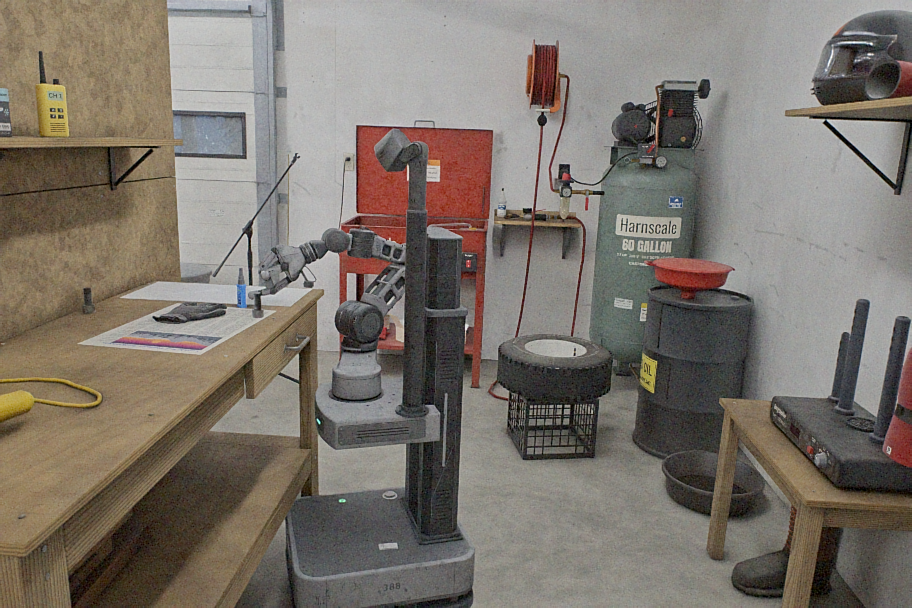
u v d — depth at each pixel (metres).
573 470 3.056
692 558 2.429
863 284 2.305
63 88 1.589
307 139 4.338
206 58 4.220
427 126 4.273
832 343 2.495
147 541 1.710
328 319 4.586
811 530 1.731
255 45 4.182
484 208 4.320
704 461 3.025
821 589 2.239
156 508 1.861
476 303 3.921
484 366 4.425
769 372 3.043
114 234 2.043
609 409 3.778
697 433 3.120
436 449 1.958
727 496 2.372
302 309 1.985
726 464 2.347
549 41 4.118
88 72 1.873
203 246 4.480
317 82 4.258
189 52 4.219
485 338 4.543
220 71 4.231
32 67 1.647
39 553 0.879
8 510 0.886
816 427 1.916
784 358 2.895
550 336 3.379
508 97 4.204
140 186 2.179
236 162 4.347
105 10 1.937
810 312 2.680
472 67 4.179
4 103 1.406
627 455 3.223
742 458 3.233
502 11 4.099
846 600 2.226
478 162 4.252
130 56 2.081
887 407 1.801
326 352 4.595
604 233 3.864
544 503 2.767
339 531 2.057
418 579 1.914
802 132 2.827
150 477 1.167
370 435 1.814
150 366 1.447
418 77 4.213
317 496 2.253
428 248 1.865
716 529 2.401
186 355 1.526
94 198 1.931
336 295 4.546
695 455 3.032
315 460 2.311
